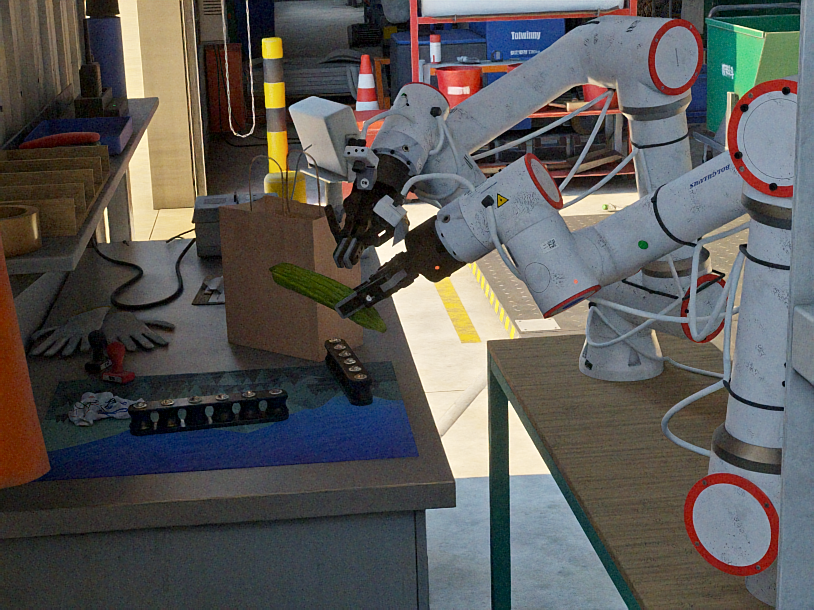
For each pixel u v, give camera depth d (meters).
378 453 2.045
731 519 1.547
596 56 2.262
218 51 10.438
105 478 1.990
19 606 1.950
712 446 1.570
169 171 8.240
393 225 1.796
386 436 2.110
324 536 1.966
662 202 1.708
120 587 1.957
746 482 1.524
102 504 1.903
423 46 10.021
